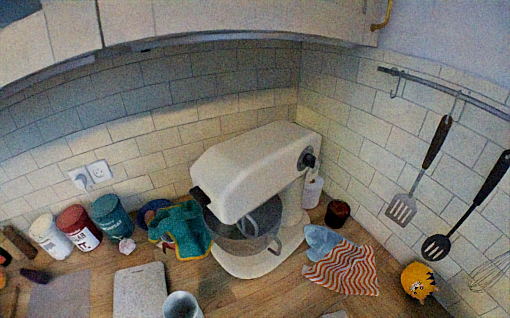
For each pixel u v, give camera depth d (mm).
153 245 552
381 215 525
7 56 102
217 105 621
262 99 688
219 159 349
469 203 272
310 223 633
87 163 492
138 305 375
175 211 604
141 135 547
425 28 265
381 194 511
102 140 487
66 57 153
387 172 476
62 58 151
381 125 456
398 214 426
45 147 390
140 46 231
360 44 398
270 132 428
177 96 541
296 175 453
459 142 276
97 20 152
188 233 496
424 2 238
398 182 448
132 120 509
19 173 362
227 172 324
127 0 156
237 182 312
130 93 466
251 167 325
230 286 459
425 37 275
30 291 317
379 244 540
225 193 305
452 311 298
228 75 581
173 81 511
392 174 461
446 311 311
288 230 572
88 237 482
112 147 515
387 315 354
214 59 531
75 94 381
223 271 496
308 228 567
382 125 453
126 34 180
